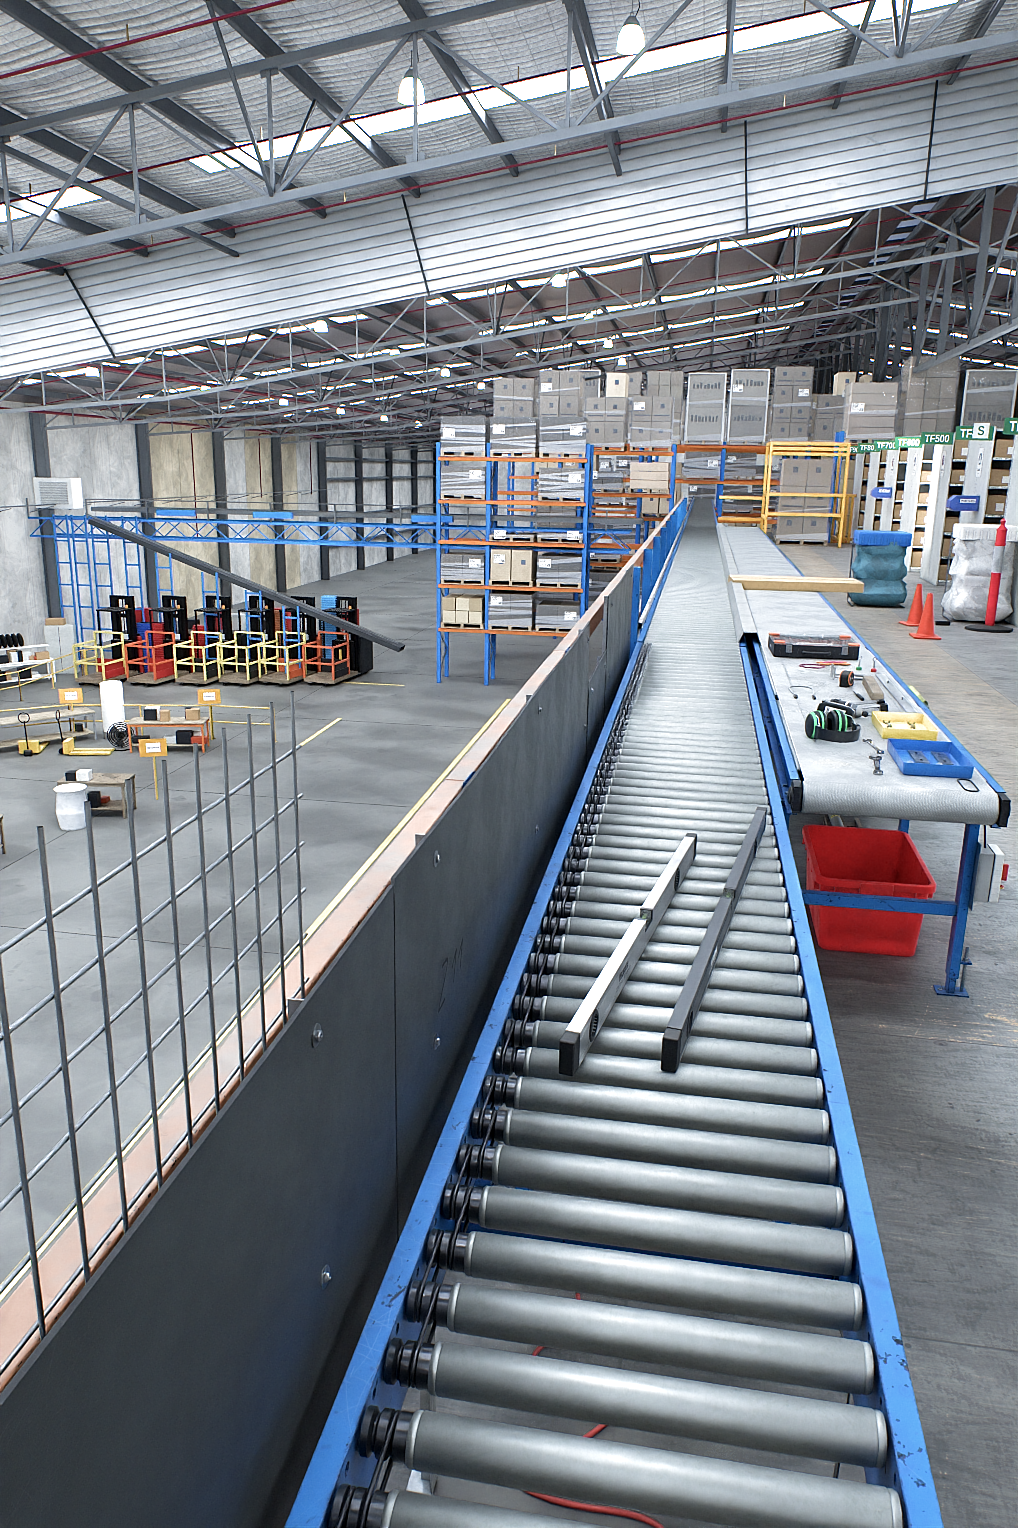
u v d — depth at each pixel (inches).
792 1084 61.90
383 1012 48.94
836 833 164.54
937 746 134.12
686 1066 63.35
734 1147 56.10
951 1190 98.29
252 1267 34.73
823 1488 37.05
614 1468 37.86
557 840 111.79
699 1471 37.64
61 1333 23.79
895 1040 124.24
